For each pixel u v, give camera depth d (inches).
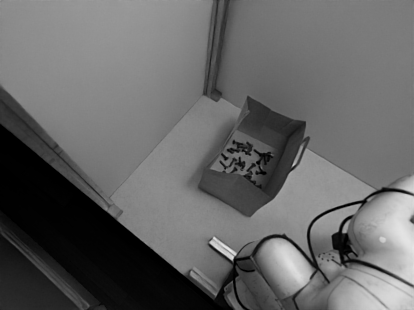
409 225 14.75
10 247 51.43
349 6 24.95
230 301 29.67
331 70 30.66
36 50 16.51
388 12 23.87
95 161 29.82
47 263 55.28
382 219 14.93
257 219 38.20
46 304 41.70
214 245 35.27
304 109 37.72
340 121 35.37
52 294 46.07
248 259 19.25
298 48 31.16
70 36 17.97
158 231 36.96
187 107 44.96
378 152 35.36
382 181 38.90
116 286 59.16
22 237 58.70
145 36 24.74
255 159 42.42
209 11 32.46
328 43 28.53
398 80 27.24
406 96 27.99
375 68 27.57
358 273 14.16
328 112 35.48
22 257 51.06
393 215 14.91
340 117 34.87
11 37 14.99
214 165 41.70
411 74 26.31
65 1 16.34
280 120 36.37
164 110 37.68
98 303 56.37
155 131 39.21
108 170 33.69
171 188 39.78
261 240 18.24
